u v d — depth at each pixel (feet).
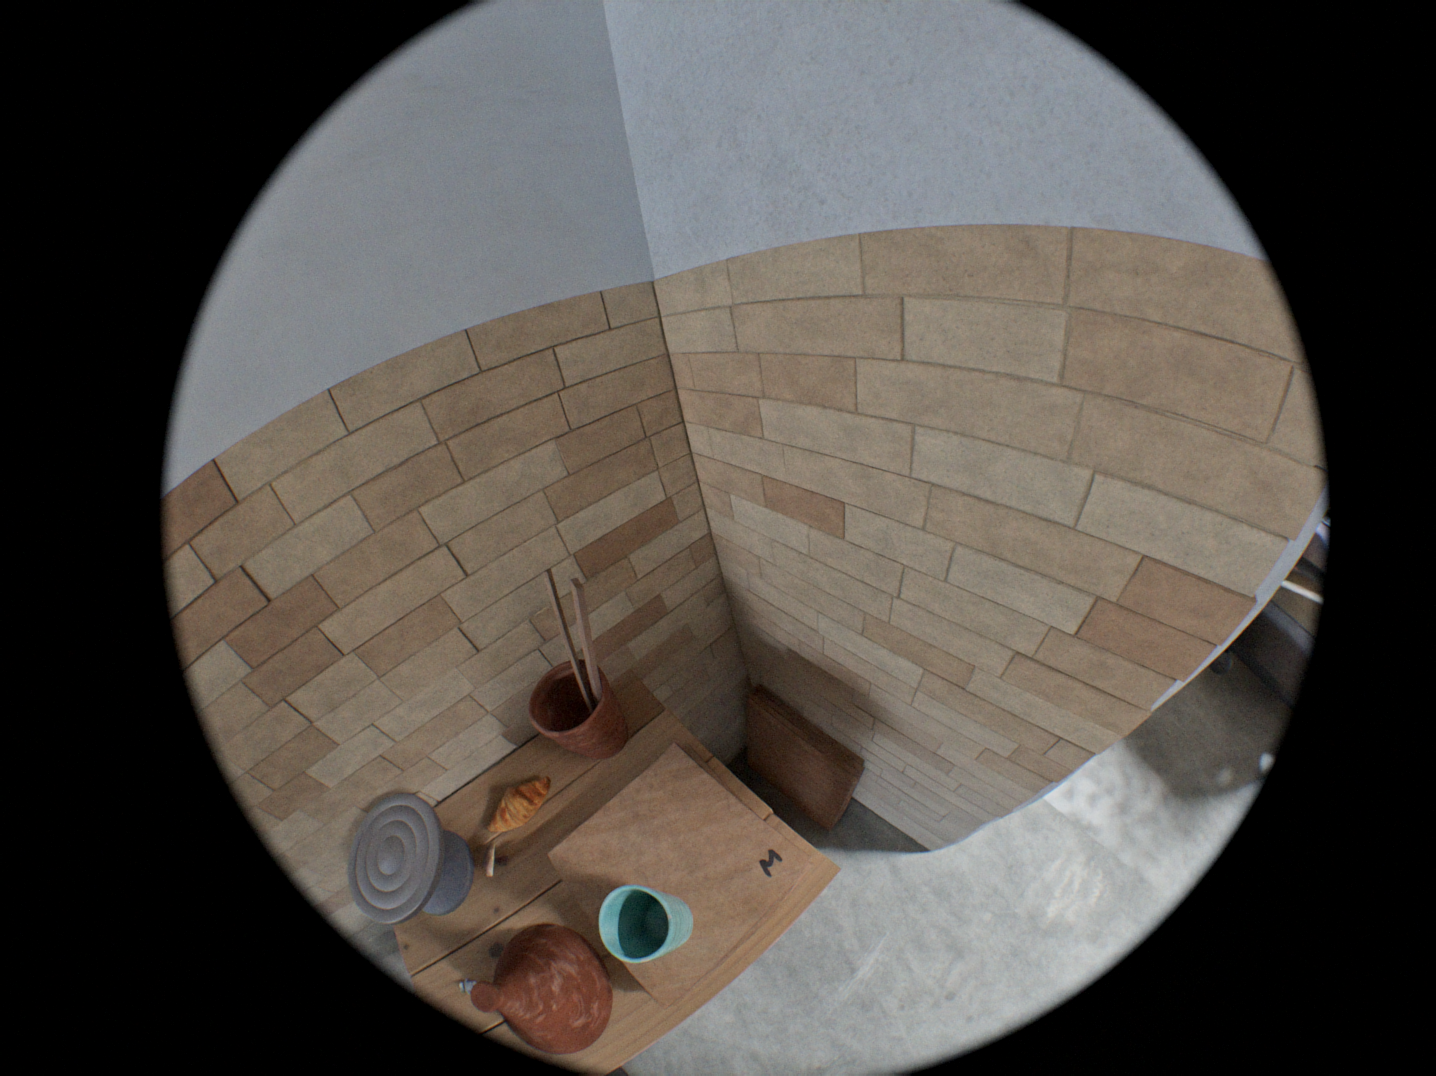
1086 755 1.009
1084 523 0.781
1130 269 0.449
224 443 0.568
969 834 2.051
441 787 1.443
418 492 1.155
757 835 1.194
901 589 1.434
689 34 0.720
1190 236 0.332
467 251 1.008
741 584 2.464
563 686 1.713
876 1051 1.130
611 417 1.672
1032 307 0.653
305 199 0.507
